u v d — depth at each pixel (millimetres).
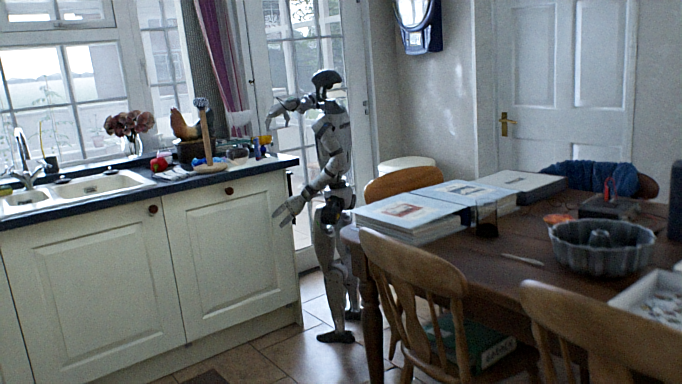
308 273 3558
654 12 2355
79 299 2173
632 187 2082
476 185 2153
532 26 3047
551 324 1172
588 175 2253
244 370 2505
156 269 2345
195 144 2728
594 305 1039
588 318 1059
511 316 1453
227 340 2684
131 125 2704
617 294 1314
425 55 3497
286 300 2782
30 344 2090
